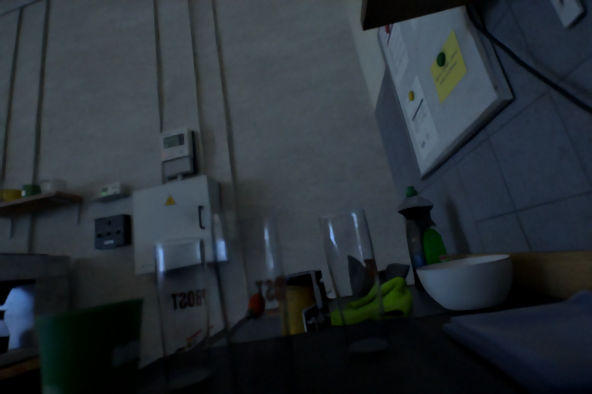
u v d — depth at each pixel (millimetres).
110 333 210
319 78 1465
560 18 324
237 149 1436
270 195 1355
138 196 1302
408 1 417
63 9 1854
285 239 1296
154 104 1574
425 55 674
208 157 1449
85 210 1479
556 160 383
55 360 194
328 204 1306
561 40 341
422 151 819
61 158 1578
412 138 881
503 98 434
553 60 357
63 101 1672
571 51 331
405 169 1069
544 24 359
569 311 300
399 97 922
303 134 1404
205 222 1226
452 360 232
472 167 596
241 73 1540
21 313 1156
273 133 1428
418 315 448
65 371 193
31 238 1485
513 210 492
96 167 1531
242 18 1628
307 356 341
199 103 1533
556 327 272
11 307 1169
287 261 1272
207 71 1575
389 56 934
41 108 1683
